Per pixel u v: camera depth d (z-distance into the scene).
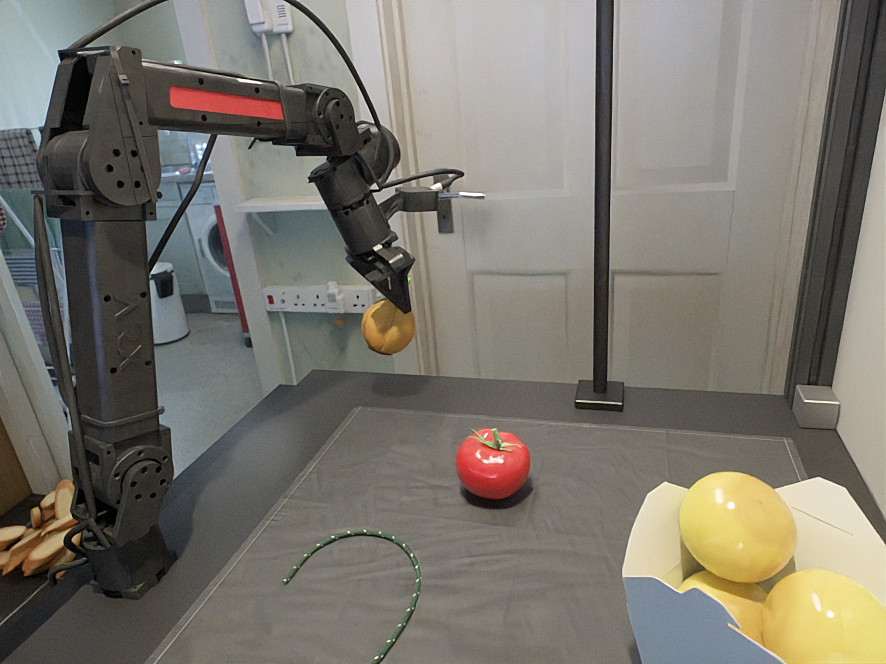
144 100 0.469
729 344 1.448
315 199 1.416
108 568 0.528
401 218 1.427
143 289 0.508
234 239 1.567
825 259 0.653
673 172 1.336
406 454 0.712
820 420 0.683
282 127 0.603
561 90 1.334
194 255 3.752
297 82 1.376
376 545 0.575
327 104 0.643
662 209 1.367
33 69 3.334
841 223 0.643
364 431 0.768
